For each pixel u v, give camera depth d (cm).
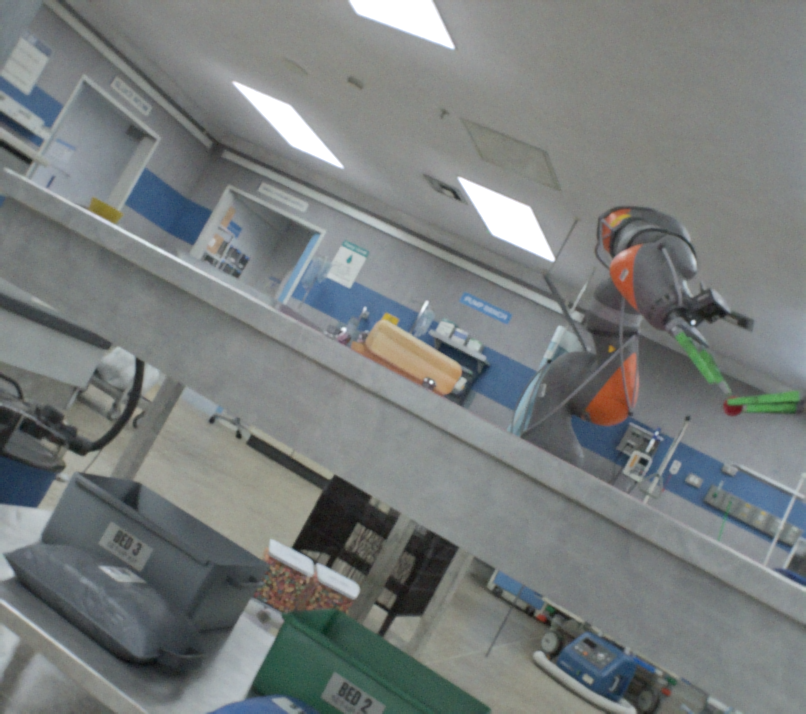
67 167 1079.4
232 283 204.9
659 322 198.7
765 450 797.4
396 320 920.3
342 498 397.3
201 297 153.6
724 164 457.3
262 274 1361.5
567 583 129.3
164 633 162.2
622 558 127.9
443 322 886.0
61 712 194.0
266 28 620.3
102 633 158.7
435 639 469.0
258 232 1312.5
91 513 195.4
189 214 1017.2
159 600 169.0
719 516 797.0
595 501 128.6
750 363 791.9
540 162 589.2
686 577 125.0
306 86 698.5
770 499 788.2
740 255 563.3
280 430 146.7
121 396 583.0
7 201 172.3
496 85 511.0
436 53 512.1
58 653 150.9
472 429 135.7
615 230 230.3
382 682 171.1
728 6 334.7
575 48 424.0
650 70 407.5
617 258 208.2
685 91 409.0
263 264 1358.2
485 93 530.0
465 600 654.0
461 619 568.3
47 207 166.7
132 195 950.5
